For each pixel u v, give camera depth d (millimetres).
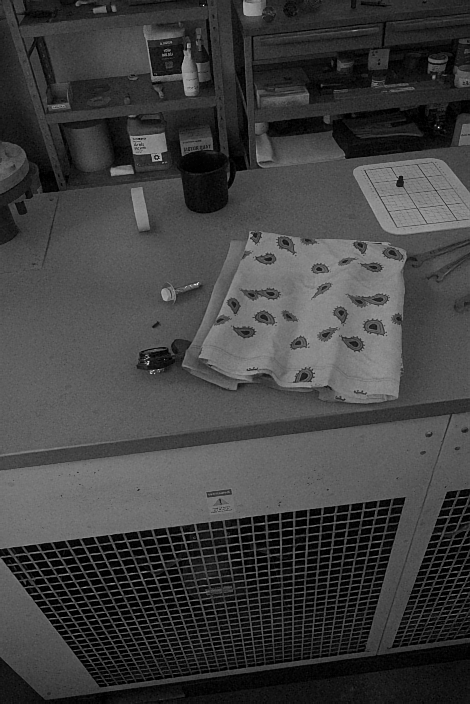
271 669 1293
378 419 682
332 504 814
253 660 1305
